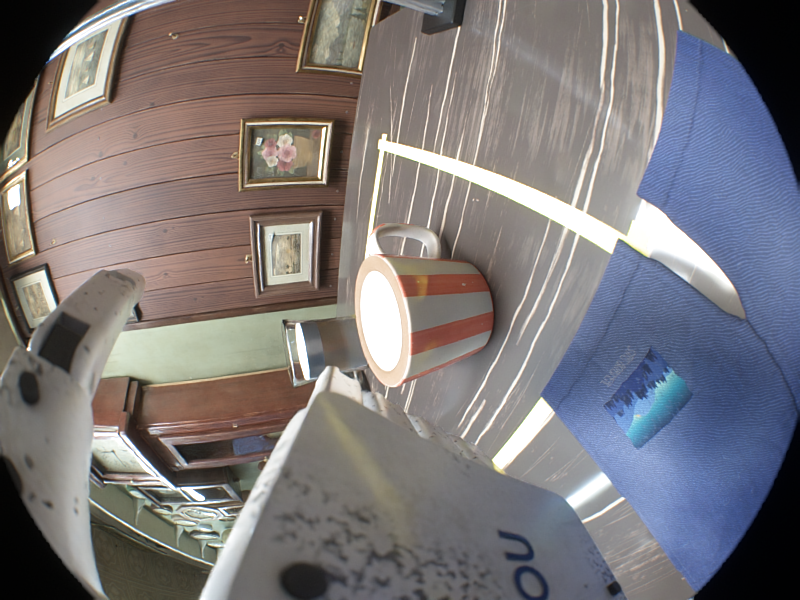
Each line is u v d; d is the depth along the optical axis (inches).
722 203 2.39
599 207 5.22
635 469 4.33
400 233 10.42
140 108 16.51
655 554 2.82
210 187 25.79
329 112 26.96
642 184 4.02
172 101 18.25
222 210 27.84
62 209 15.73
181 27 13.12
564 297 6.51
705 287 3.13
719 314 2.79
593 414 5.68
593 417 5.67
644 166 3.93
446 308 7.82
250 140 24.55
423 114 10.61
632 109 3.67
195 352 36.20
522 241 7.52
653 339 4.28
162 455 31.74
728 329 2.57
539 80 5.59
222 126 22.78
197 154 23.10
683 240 3.49
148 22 10.00
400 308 7.46
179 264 28.39
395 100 12.40
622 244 4.78
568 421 6.35
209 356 37.68
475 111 8.05
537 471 7.41
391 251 14.84
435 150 10.37
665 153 3.30
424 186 11.44
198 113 20.63
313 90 24.72
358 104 16.60
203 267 30.16
